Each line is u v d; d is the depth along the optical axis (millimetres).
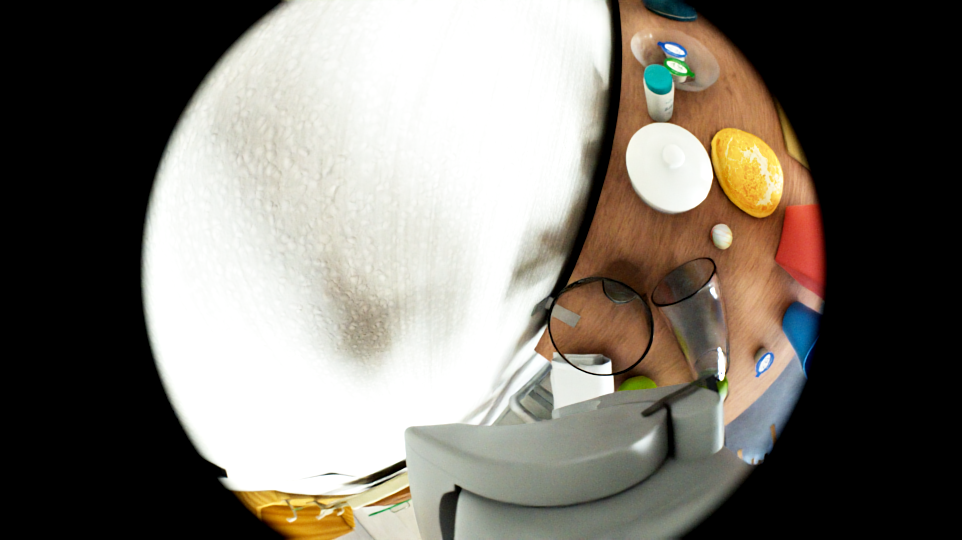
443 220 106
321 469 108
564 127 136
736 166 57
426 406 212
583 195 232
